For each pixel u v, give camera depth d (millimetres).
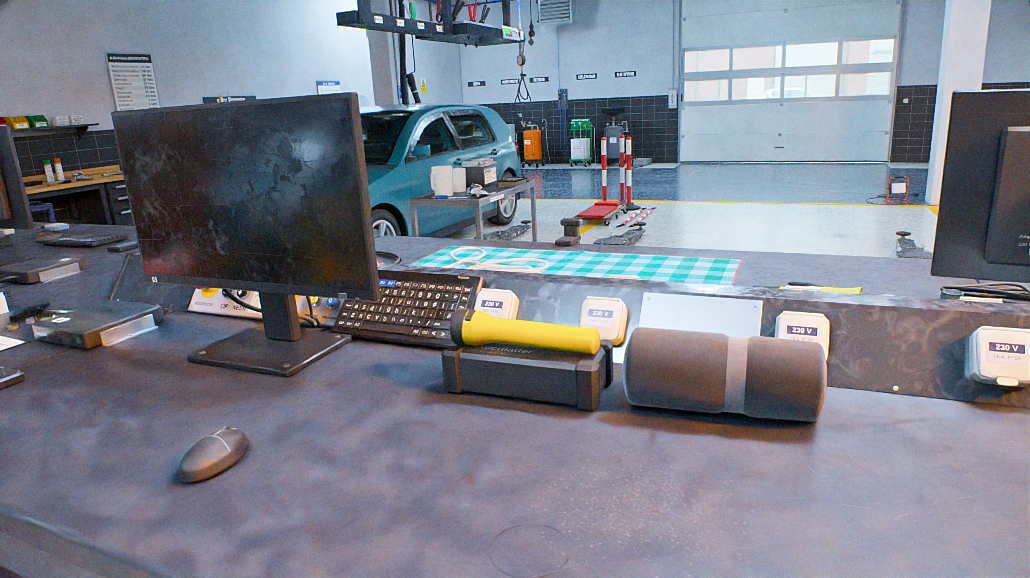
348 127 948
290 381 1046
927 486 680
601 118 13758
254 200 1059
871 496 670
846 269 1506
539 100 14209
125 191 6820
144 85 7634
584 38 13434
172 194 1131
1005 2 10415
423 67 13328
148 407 975
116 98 7321
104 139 7235
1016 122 1012
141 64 7575
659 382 842
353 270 1019
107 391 1041
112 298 1566
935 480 689
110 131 7293
